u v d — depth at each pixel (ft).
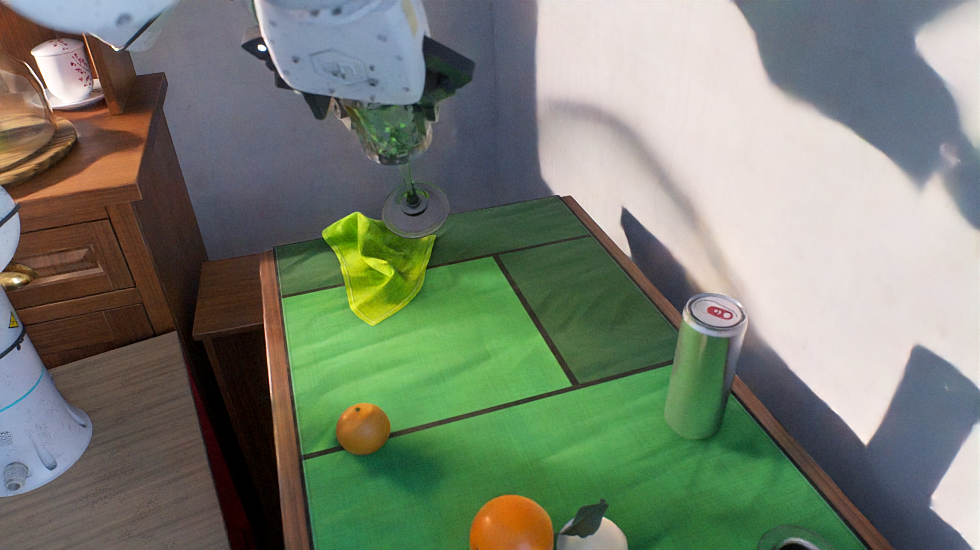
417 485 2.050
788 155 2.321
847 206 2.110
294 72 1.460
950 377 1.863
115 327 3.555
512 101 4.995
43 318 3.392
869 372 2.157
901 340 2.007
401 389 2.395
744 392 2.347
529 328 2.661
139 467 2.812
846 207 2.115
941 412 1.914
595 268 2.996
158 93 4.125
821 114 2.136
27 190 3.058
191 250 4.640
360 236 2.972
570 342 2.586
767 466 2.075
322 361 2.526
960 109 1.675
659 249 3.332
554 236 3.228
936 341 1.886
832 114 2.092
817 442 2.471
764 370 2.701
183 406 3.106
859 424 2.245
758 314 2.667
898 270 1.968
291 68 1.447
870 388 2.166
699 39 2.671
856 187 2.059
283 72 1.473
